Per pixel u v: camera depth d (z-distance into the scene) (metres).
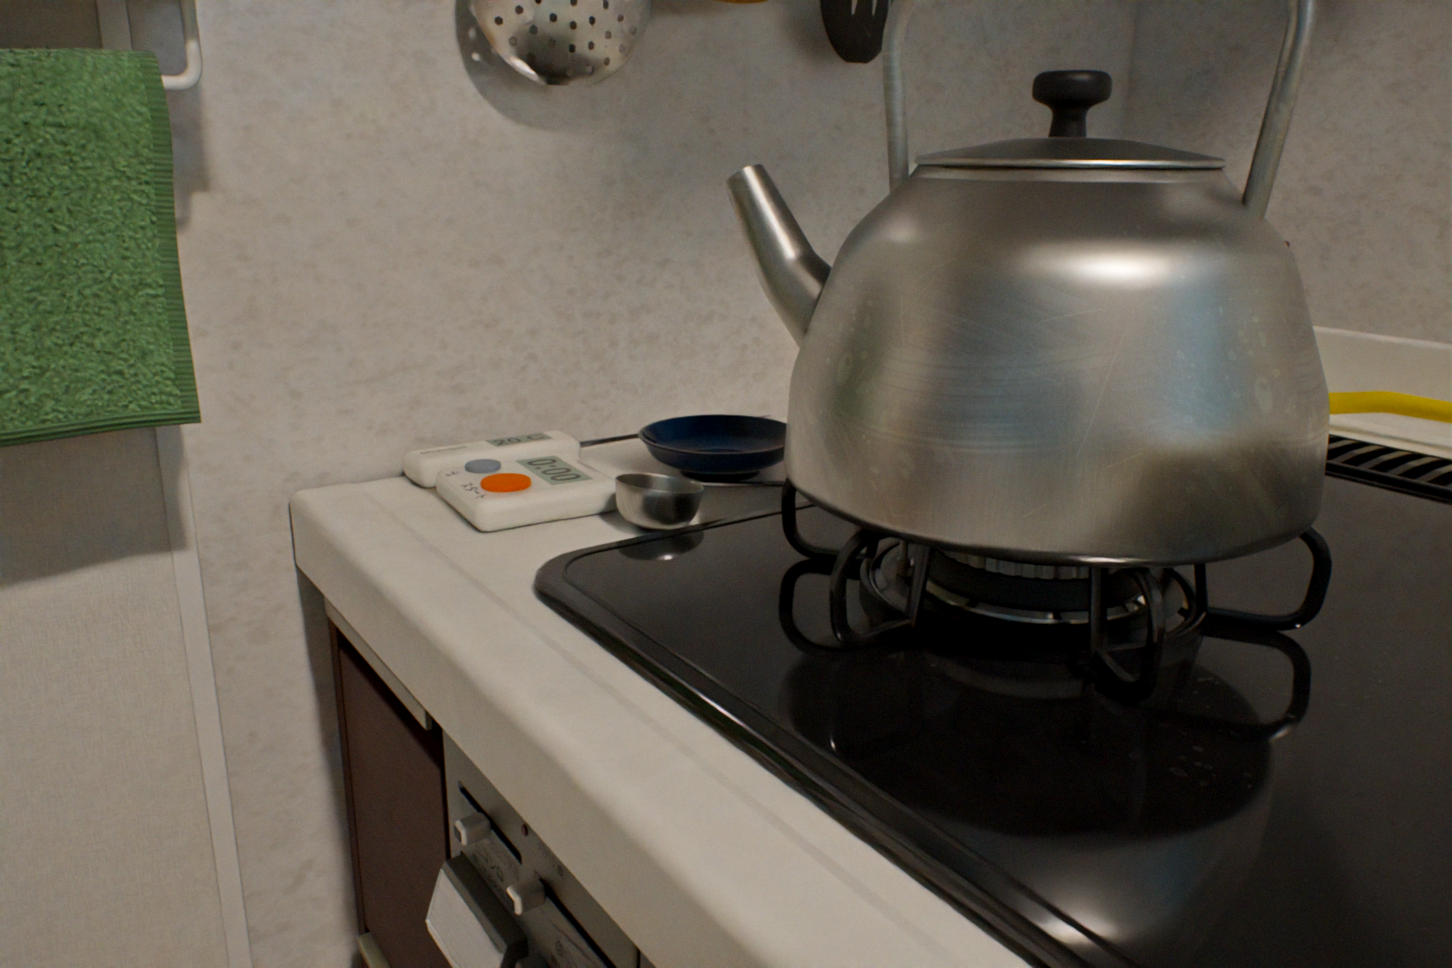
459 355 0.616
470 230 0.603
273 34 0.526
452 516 0.543
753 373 0.733
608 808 0.311
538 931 0.408
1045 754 0.318
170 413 0.466
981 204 0.348
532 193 0.617
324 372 0.577
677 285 0.684
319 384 0.577
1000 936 0.256
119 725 0.561
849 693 0.353
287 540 0.586
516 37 0.561
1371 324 0.750
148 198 0.443
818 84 0.708
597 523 0.535
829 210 0.736
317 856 0.639
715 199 0.685
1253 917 0.251
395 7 0.554
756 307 0.722
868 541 0.372
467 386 0.623
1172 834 0.281
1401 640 0.394
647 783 0.315
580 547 0.503
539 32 0.565
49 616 0.531
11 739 0.534
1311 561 0.470
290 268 0.555
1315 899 0.257
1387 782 0.305
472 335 0.617
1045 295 0.328
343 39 0.544
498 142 0.600
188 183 0.521
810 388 0.384
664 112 0.651
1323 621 0.410
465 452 0.596
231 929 0.618
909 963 0.246
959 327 0.338
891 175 0.425
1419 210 0.715
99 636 0.546
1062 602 0.394
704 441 0.648
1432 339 0.720
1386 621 0.410
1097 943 0.242
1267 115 0.348
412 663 0.442
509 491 0.527
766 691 0.354
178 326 0.460
